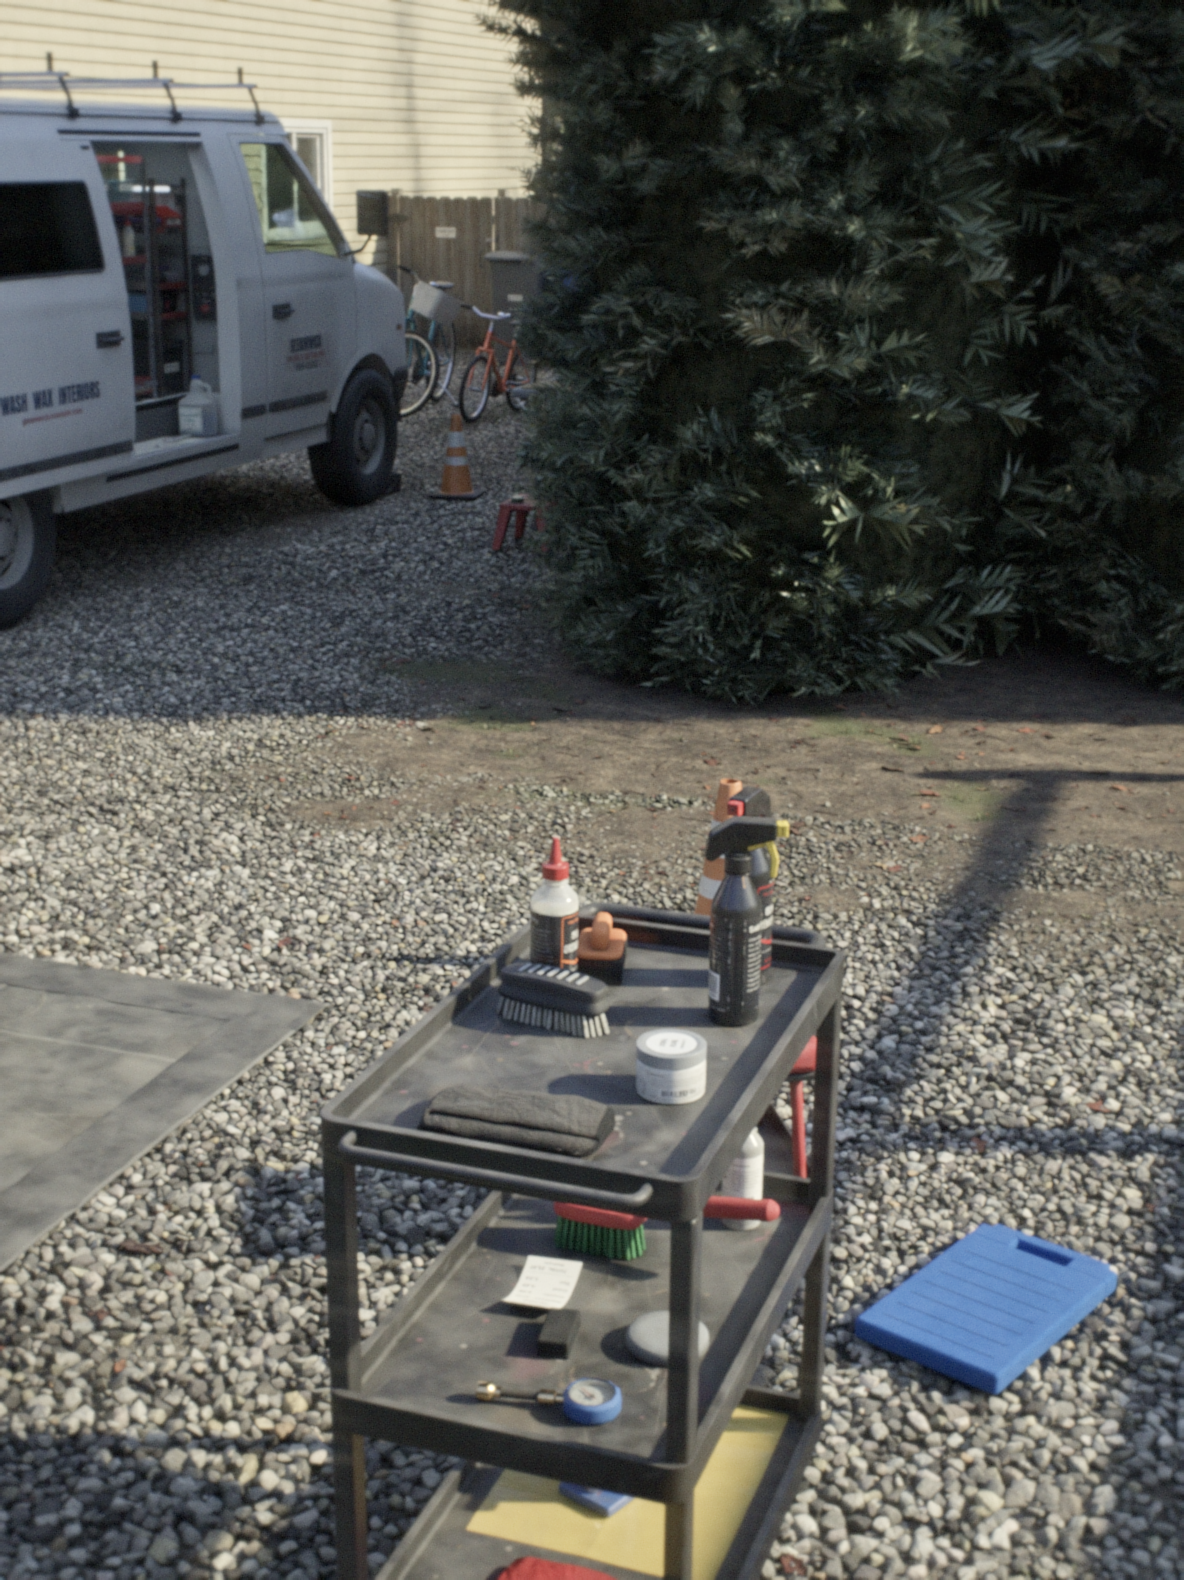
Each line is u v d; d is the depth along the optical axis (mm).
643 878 5607
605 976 2711
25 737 6882
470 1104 2304
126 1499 3031
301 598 9098
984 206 6825
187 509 11306
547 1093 2400
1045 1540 2930
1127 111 7192
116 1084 4319
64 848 5829
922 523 7349
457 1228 3767
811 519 7208
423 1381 2443
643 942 2850
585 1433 2346
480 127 21691
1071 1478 3061
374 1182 3960
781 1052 2446
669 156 7043
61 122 8667
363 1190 3911
